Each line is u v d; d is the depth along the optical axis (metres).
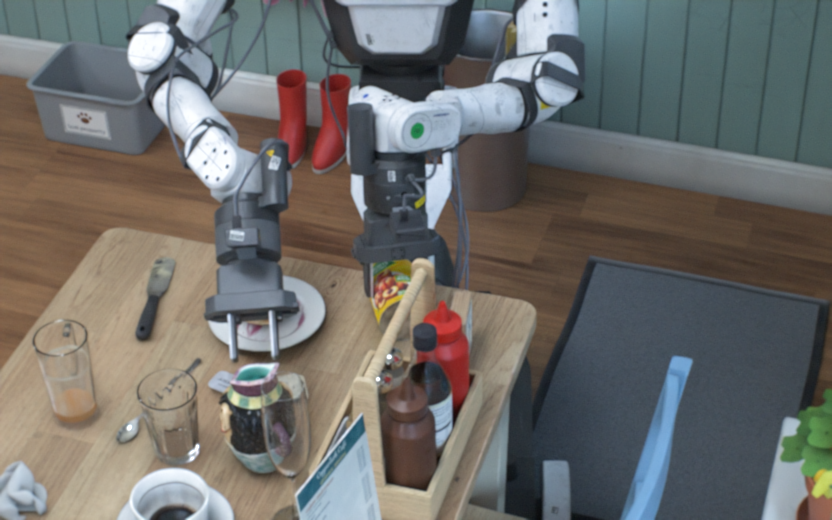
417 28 2.378
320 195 3.813
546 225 3.707
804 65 3.524
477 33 3.683
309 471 1.983
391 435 1.919
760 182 3.731
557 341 3.376
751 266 3.575
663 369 3.300
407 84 2.478
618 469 3.075
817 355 3.325
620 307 3.461
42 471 2.067
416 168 2.170
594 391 3.251
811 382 3.259
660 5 3.550
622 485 3.041
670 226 3.697
